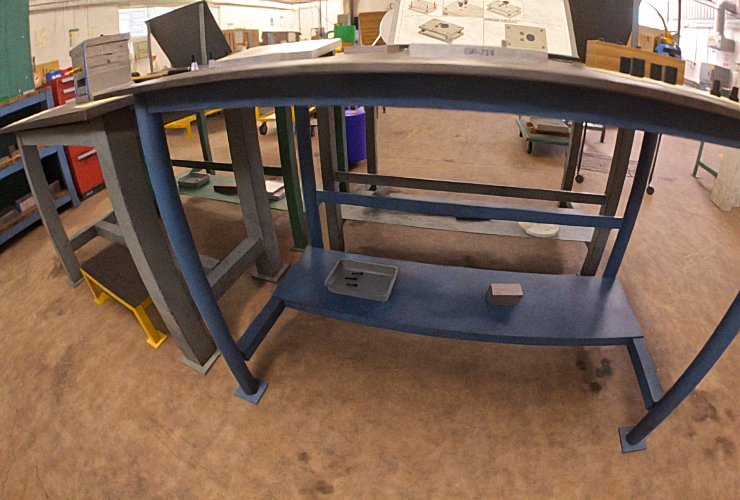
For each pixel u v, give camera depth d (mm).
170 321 699
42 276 960
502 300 854
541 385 752
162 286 652
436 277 991
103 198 1828
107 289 800
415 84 310
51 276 981
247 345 720
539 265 1270
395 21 737
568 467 506
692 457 393
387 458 589
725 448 358
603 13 792
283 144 1202
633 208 824
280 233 1518
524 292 905
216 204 1787
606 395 672
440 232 1535
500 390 757
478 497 480
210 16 1059
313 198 1072
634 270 1167
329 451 599
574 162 1502
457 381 799
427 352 903
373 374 829
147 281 646
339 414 702
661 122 260
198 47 1210
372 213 1372
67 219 1504
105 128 477
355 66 261
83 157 1711
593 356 812
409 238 1491
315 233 1123
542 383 758
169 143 3145
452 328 795
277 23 8870
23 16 1110
